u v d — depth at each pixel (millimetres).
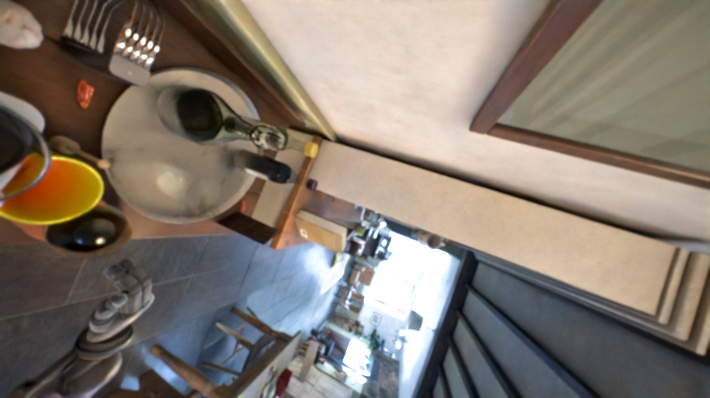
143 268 1272
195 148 496
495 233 704
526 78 273
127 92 360
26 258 851
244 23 375
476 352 2637
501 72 307
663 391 986
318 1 304
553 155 458
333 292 6915
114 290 1172
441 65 334
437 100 422
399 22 290
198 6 393
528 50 238
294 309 4005
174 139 449
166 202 477
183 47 413
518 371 1874
